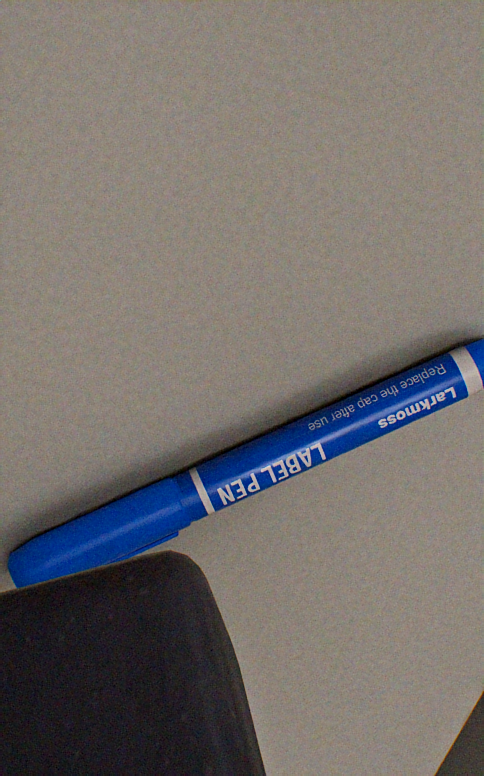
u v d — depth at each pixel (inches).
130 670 4.06
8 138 13.69
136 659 4.07
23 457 15.34
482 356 15.66
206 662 4.07
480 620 18.02
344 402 15.72
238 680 4.50
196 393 15.49
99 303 14.72
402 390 15.62
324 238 15.00
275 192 14.63
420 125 14.67
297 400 15.85
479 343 15.78
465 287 15.70
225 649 4.22
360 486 16.60
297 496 16.45
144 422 15.50
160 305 14.90
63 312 14.67
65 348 14.86
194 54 13.75
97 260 14.50
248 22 13.74
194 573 4.21
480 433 16.67
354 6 13.92
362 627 17.60
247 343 15.36
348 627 17.54
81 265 14.48
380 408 15.59
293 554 16.82
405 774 18.96
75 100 13.68
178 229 14.55
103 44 13.50
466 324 15.93
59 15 13.27
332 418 15.61
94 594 4.16
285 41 13.91
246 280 15.01
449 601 17.74
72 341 14.85
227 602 16.91
